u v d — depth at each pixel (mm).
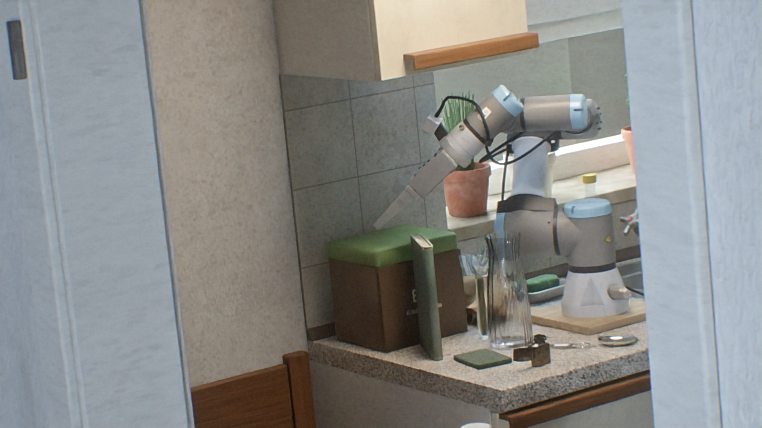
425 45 3977
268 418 4209
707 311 1543
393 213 4096
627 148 4845
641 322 4170
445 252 4184
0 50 2405
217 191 4146
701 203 1530
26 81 2335
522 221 4202
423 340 4120
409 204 4391
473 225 4479
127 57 2384
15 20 2321
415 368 4003
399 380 4052
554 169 4859
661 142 1541
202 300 4149
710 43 1503
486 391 3837
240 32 4141
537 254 4213
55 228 2364
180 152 4093
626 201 4707
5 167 2449
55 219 2363
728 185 1514
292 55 4150
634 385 3955
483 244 4506
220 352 4182
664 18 1515
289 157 4222
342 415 4234
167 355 2447
